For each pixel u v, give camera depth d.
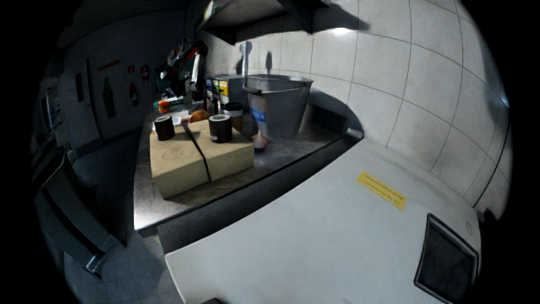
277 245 0.158
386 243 0.144
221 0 0.888
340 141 0.480
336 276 0.119
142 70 2.030
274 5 0.441
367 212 0.197
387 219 0.180
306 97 0.446
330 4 0.366
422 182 0.250
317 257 0.143
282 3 0.361
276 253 0.149
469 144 0.154
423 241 0.125
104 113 1.778
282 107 0.425
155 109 0.807
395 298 0.070
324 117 0.603
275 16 0.585
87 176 1.128
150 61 2.084
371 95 0.423
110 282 0.326
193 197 0.272
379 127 0.437
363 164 0.312
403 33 0.233
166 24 1.847
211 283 0.109
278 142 0.487
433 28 0.131
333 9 0.371
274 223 0.186
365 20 0.310
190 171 0.273
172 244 0.164
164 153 0.285
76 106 1.037
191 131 0.385
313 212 0.202
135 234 0.814
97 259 0.353
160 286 0.541
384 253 0.132
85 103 1.216
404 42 0.248
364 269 0.120
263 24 0.674
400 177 0.270
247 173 0.349
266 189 0.283
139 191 0.256
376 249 0.140
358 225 0.178
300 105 0.444
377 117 0.432
